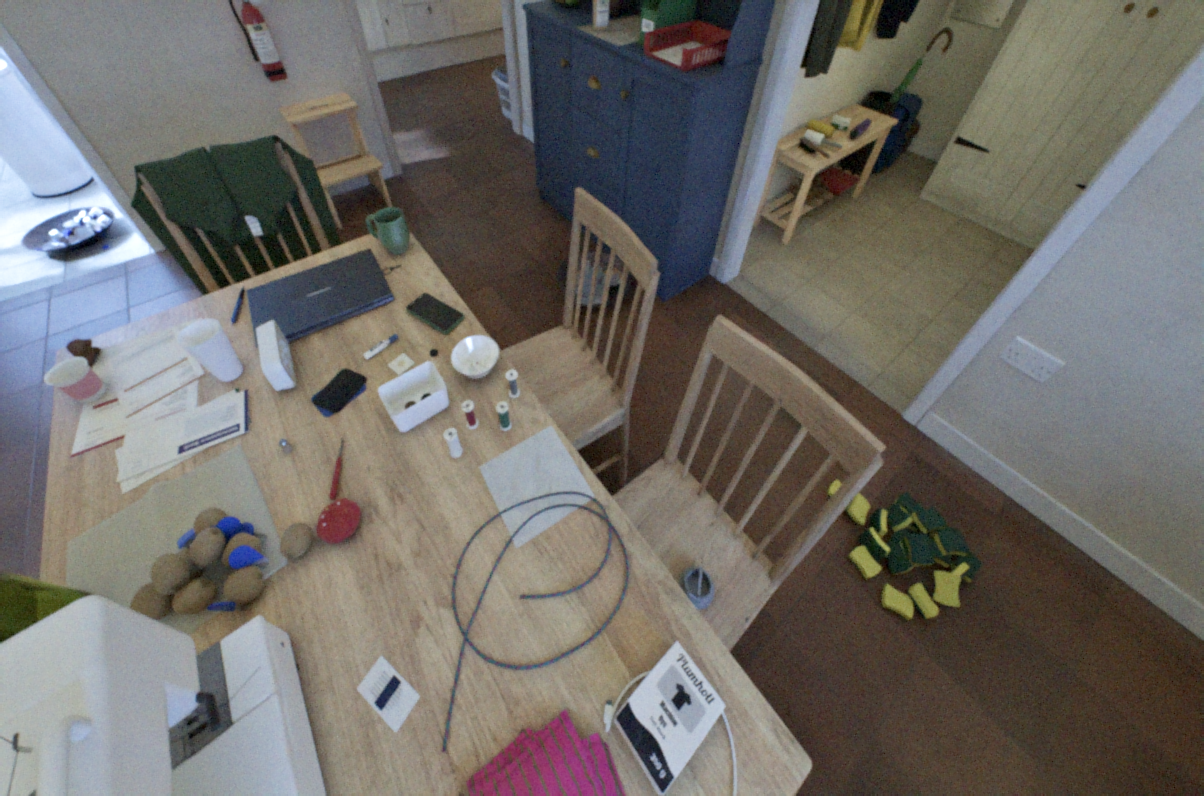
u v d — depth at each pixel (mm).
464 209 2832
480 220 2756
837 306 2322
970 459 1719
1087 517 1496
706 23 1811
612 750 562
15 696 336
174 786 467
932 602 1391
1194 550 1313
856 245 2681
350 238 2603
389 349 986
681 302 2313
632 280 2296
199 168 1226
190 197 1243
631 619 657
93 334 2072
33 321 2116
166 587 601
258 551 685
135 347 970
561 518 751
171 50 2117
